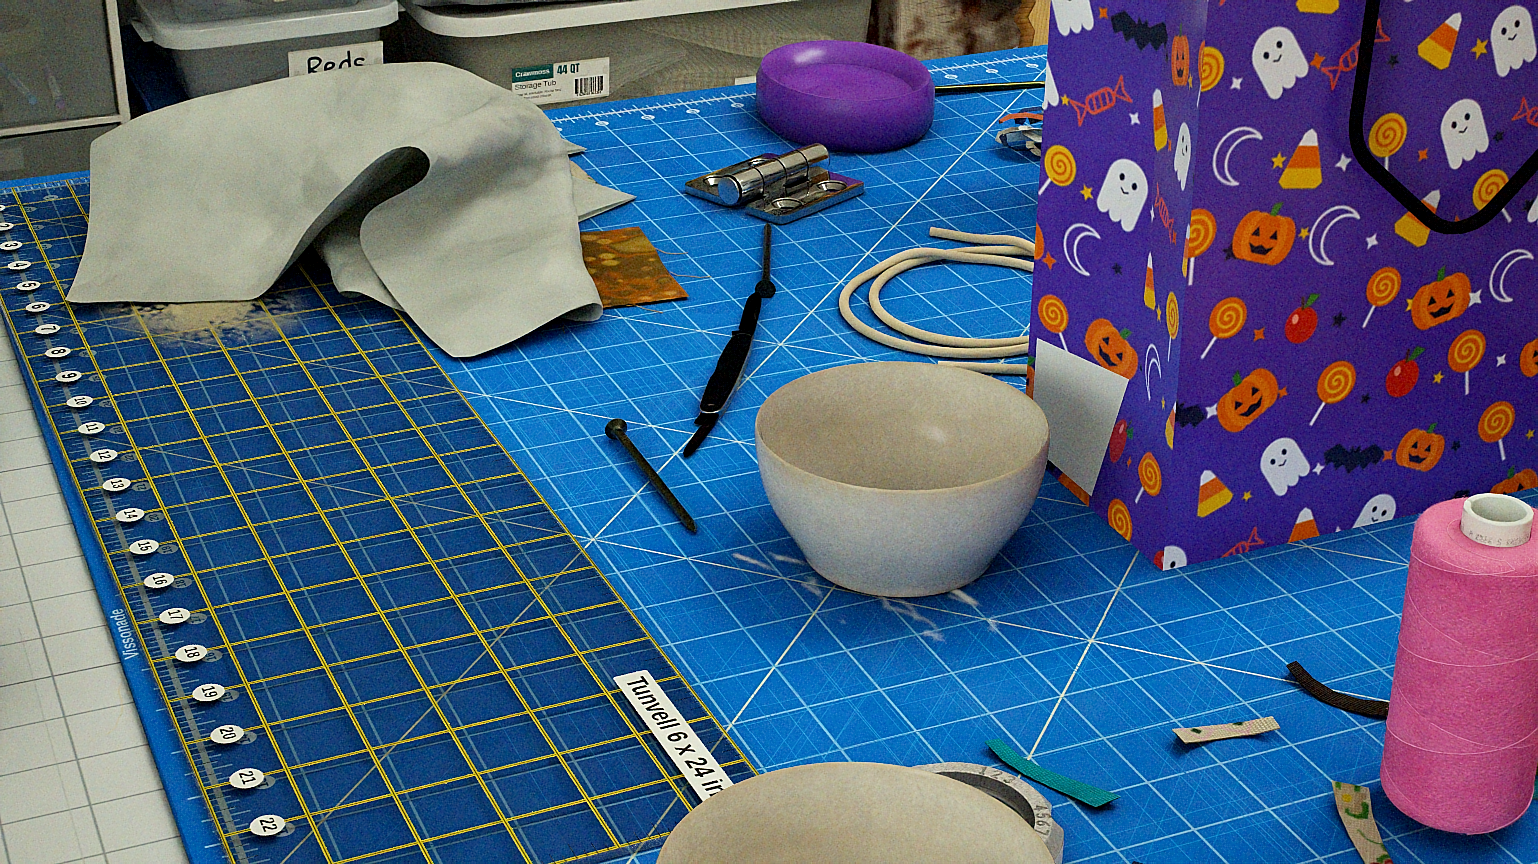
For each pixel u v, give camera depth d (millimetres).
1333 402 811
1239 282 774
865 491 758
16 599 799
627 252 1067
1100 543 829
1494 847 671
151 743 717
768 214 1101
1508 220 810
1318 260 784
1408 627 653
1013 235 1089
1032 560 818
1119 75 802
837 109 1177
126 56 2869
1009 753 709
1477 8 768
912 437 849
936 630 776
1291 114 755
